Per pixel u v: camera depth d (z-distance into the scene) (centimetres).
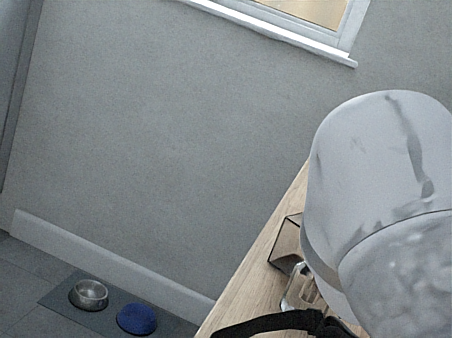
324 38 205.2
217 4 210.0
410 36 181.5
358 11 200.1
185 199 215.4
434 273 23.2
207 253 218.1
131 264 227.0
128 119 214.1
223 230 214.1
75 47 213.2
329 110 193.6
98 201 225.6
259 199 207.5
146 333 208.0
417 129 26.7
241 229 212.1
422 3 178.4
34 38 215.4
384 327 25.6
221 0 211.9
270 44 193.8
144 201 220.2
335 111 28.9
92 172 223.3
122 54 208.8
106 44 209.6
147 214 221.1
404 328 24.9
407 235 24.6
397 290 24.4
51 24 213.6
